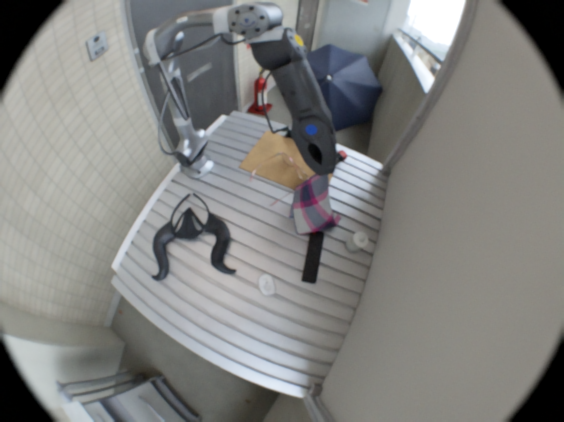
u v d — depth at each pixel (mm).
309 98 276
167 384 817
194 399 798
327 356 425
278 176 645
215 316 466
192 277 494
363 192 649
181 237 513
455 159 265
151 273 494
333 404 273
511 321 57
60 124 318
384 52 2339
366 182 681
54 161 359
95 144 577
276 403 816
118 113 631
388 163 666
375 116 1946
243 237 555
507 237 107
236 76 1424
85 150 529
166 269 474
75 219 577
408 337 224
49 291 373
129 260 489
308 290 505
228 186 622
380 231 576
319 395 353
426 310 219
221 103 1457
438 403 79
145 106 780
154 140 980
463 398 52
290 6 1314
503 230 117
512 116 88
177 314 444
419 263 300
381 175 691
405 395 140
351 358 351
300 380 392
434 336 170
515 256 86
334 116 1720
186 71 908
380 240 546
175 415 550
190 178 628
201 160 598
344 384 299
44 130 234
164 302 460
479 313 113
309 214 499
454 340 130
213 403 807
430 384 117
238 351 420
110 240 879
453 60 231
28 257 239
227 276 505
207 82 1152
